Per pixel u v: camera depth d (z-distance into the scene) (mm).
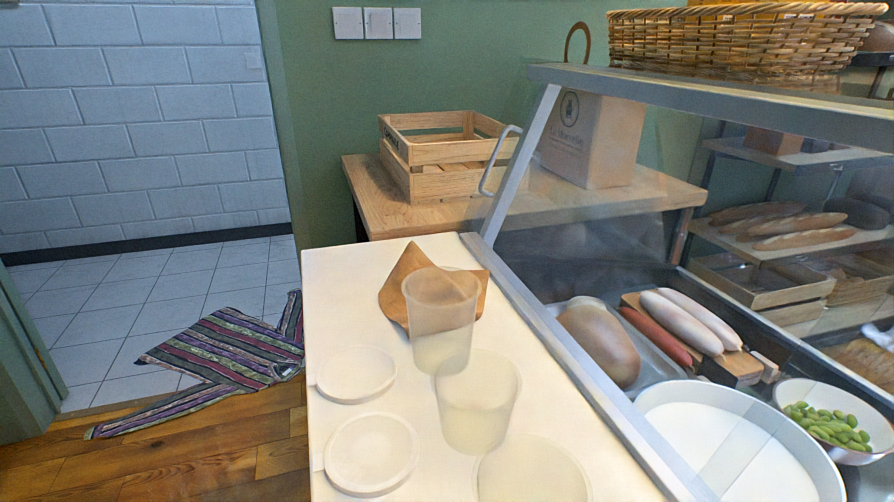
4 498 1355
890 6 1816
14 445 1527
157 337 2060
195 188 2794
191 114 2611
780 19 445
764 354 852
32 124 2414
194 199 2821
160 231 2846
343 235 1567
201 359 1915
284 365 1874
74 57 2341
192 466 1453
